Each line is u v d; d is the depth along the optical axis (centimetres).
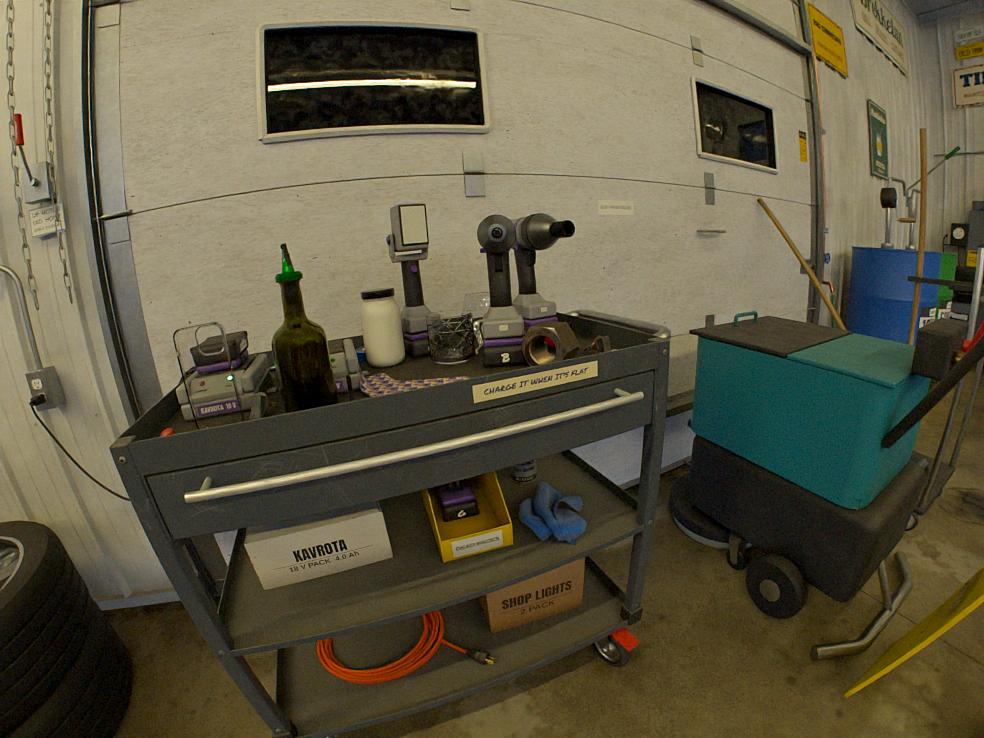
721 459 112.6
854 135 197.5
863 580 73.0
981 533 89.0
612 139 123.9
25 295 74.4
